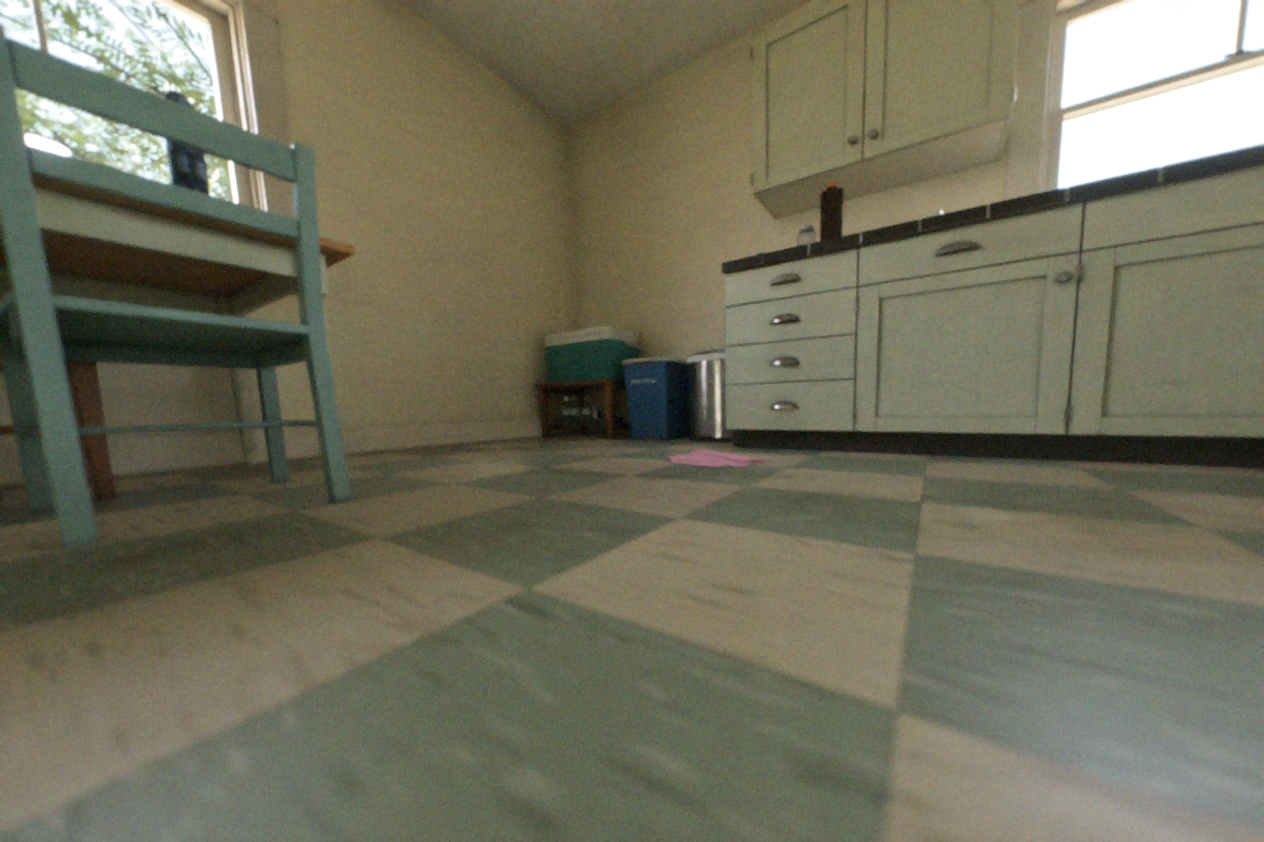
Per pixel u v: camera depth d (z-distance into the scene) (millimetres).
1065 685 261
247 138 713
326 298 1684
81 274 1130
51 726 243
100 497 908
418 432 1987
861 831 175
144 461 1298
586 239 2739
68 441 583
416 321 1979
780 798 190
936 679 269
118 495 954
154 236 803
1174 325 1012
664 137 2357
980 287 1202
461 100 2122
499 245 2336
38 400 565
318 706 255
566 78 2295
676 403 2202
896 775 200
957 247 1193
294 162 767
